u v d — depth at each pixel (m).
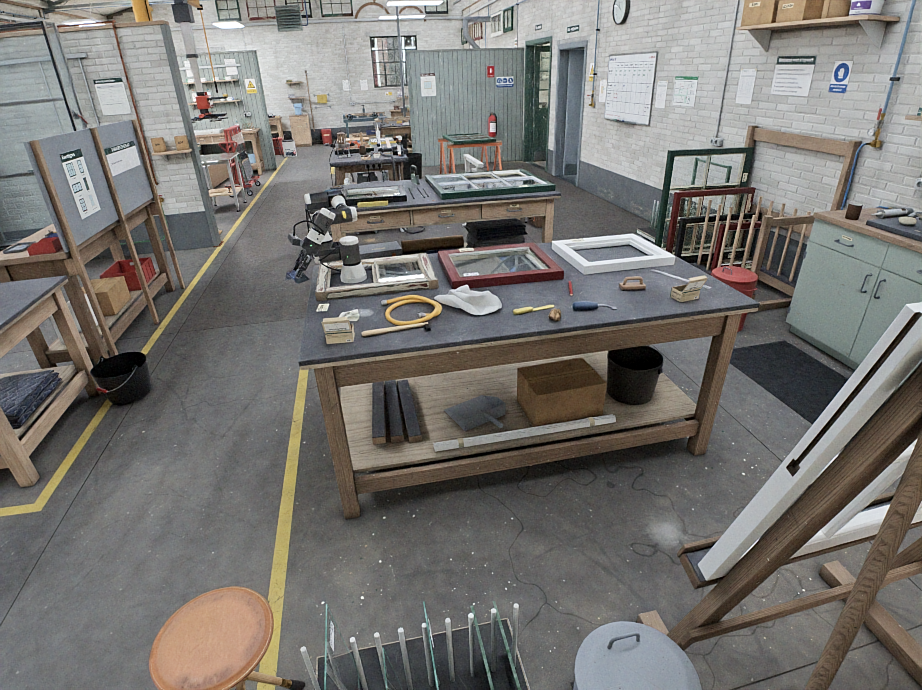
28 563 2.034
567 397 2.366
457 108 10.232
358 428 2.464
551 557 2.025
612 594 1.866
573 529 2.146
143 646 1.721
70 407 3.076
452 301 2.107
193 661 1.240
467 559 2.031
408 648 1.516
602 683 1.157
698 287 2.112
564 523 2.177
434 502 2.312
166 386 3.265
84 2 10.986
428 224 4.004
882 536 0.805
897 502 0.773
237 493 2.393
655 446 2.598
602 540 2.089
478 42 13.198
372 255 4.555
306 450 2.663
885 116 3.262
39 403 2.690
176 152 5.373
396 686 1.331
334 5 13.730
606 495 2.312
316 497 2.360
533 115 10.384
